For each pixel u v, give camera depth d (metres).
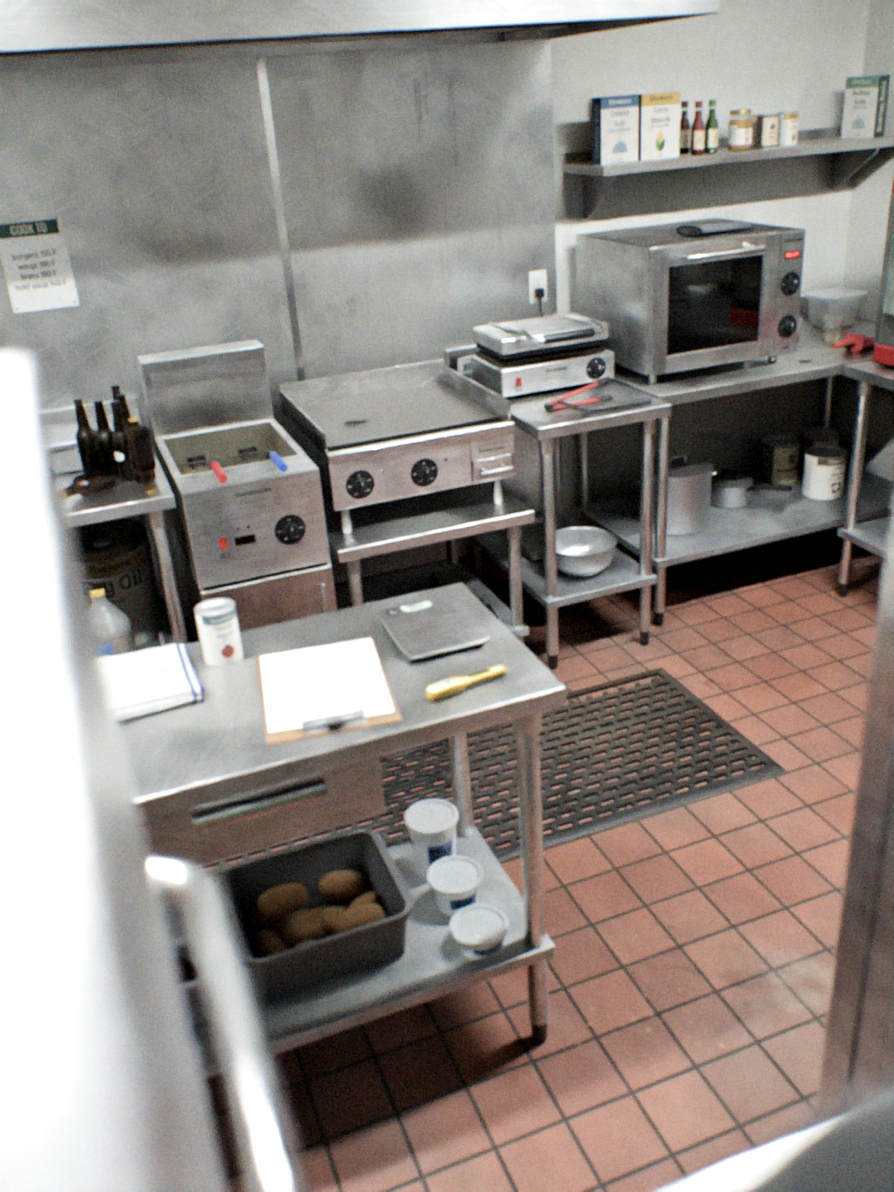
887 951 1.139
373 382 3.729
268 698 1.874
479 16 2.542
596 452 4.317
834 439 4.373
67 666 0.244
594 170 3.599
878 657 1.054
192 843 1.724
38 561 0.266
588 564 3.618
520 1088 2.160
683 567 4.391
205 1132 0.498
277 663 1.989
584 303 3.890
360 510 3.475
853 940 1.197
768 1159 0.276
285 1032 1.980
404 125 3.538
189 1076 0.450
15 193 3.202
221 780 1.670
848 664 3.594
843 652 3.670
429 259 3.747
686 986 2.372
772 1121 2.054
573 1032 2.278
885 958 1.145
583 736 3.287
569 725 3.354
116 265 3.382
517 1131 2.071
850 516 3.896
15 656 0.219
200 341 3.569
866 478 4.405
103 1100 0.122
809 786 3.000
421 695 1.857
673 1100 2.110
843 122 4.009
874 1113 0.290
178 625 3.112
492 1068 2.208
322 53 3.361
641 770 3.108
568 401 3.510
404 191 3.623
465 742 2.359
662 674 3.595
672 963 2.436
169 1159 0.208
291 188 3.485
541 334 3.523
